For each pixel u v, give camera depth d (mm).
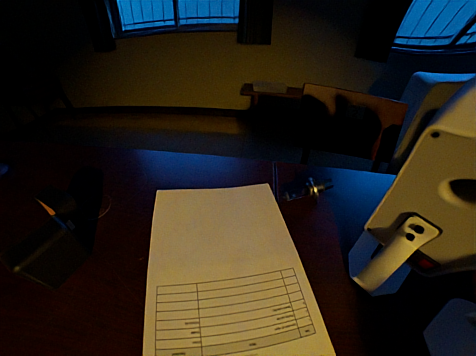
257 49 1832
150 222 313
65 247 214
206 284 240
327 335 187
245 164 431
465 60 1539
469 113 118
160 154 457
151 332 191
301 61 1836
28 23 1861
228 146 1866
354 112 657
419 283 225
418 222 164
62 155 458
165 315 208
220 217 323
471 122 112
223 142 1918
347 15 1479
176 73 2097
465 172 118
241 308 217
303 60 1826
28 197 341
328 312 209
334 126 696
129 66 2088
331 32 1602
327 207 340
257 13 1557
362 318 199
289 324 201
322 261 263
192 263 261
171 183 383
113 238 286
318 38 1663
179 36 1833
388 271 197
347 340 183
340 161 1719
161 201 336
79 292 217
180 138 1973
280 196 360
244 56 1896
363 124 666
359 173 413
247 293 232
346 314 205
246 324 203
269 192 366
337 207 339
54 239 199
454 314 197
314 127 716
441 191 137
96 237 285
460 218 135
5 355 173
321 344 180
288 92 1814
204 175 402
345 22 1519
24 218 300
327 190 372
